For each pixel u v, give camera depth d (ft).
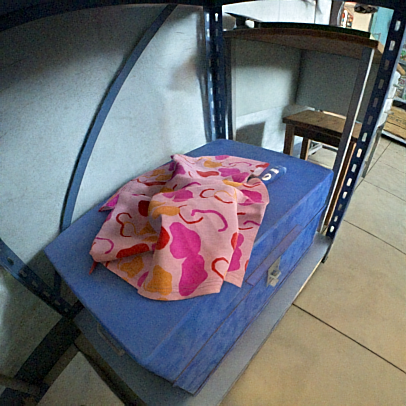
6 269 1.020
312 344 2.249
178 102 1.608
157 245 0.874
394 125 5.763
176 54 1.189
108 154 1.429
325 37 0.958
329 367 2.132
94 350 2.098
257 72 1.909
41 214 1.212
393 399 1.963
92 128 1.121
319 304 2.491
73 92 0.841
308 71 2.344
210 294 0.970
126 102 1.227
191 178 1.176
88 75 0.829
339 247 2.975
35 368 1.724
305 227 1.747
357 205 3.579
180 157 1.457
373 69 1.854
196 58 1.352
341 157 1.860
